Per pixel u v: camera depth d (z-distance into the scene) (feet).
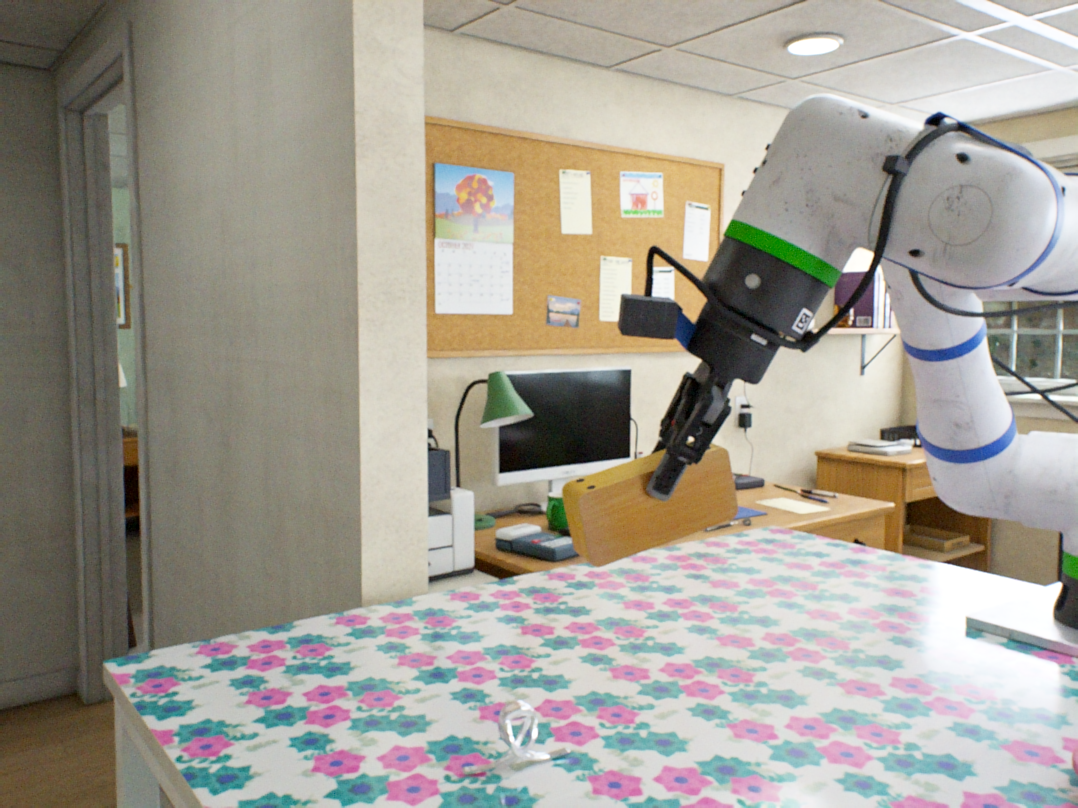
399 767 2.856
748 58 9.568
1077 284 2.806
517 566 7.105
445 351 8.877
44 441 10.403
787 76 10.268
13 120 10.027
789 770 2.846
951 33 8.804
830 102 2.405
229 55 5.871
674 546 5.666
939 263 2.223
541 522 8.557
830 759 2.920
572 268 9.804
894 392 13.822
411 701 3.347
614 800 2.662
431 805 2.634
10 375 10.159
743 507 9.219
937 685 3.522
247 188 5.743
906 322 3.814
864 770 2.852
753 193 2.465
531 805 2.633
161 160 7.190
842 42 8.923
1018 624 4.080
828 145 2.335
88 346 10.157
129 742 3.684
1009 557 12.798
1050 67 9.967
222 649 3.883
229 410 6.219
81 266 10.064
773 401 12.091
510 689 3.456
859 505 9.412
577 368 9.173
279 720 3.193
